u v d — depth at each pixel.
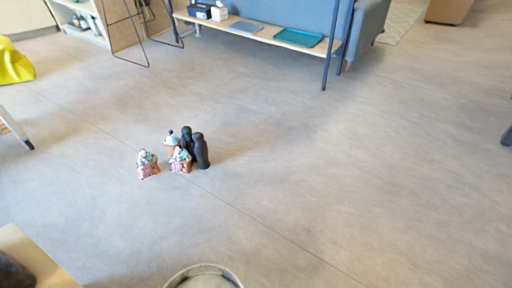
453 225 1.620
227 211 1.702
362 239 1.563
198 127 2.285
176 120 2.354
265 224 1.635
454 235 1.576
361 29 2.558
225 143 2.142
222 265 1.468
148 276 1.435
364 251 1.513
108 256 1.514
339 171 1.922
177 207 1.730
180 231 1.612
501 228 1.611
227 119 2.357
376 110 2.415
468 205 1.716
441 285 1.389
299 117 2.363
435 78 2.772
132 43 3.385
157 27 3.814
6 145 2.155
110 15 3.067
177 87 2.726
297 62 3.061
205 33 3.655
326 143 2.127
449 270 1.440
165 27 3.812
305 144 2.122
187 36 3.592
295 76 2.849
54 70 2.981
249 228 1.618
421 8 4.153
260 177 1.892
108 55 3.227
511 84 2.649
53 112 2.452
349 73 2.872
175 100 2.567
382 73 2.860
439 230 1.598
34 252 1.050
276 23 2.967
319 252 1.511
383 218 1.656
